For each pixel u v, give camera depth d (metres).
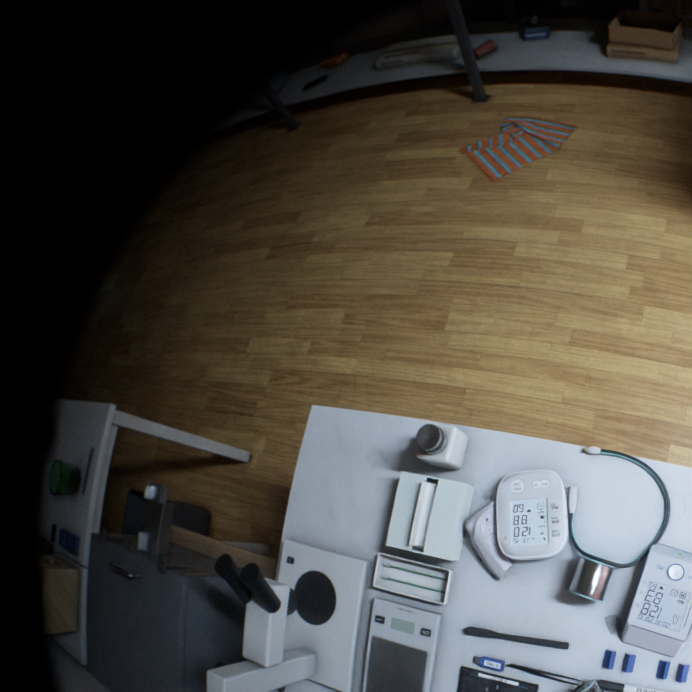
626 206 1.657
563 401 1.627
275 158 1.692
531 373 1.631
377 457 0.876
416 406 1.629
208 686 0.563
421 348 1.637
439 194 1.664
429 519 0.841
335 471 0.876
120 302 1.672
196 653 0.813
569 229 1.653
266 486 1.621
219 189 1.691
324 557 0.848
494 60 1.493
